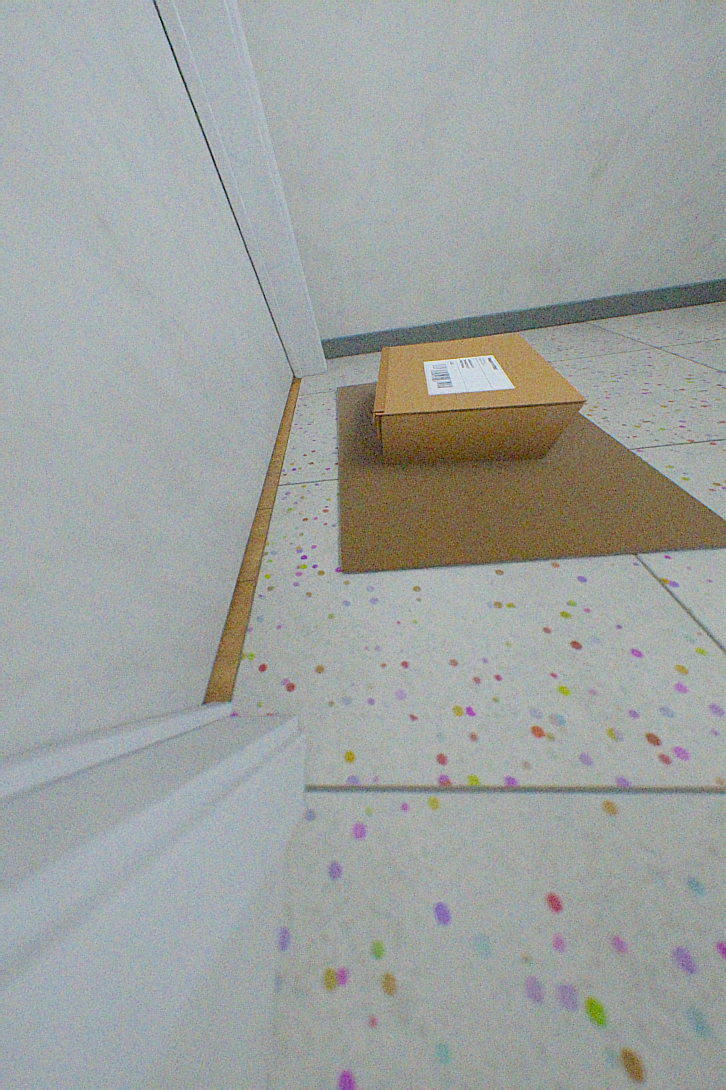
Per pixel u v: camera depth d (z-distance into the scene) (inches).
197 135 14.16
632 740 6.93
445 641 9.09
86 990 2.21
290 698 8.54
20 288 5.35
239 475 13.09
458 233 22.29
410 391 13.47
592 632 8.71
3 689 4.30
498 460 14.46
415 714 7.86
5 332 5.01
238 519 12.37
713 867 5.54
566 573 10.15
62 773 4.19
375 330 28.73
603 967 4.98
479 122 17.64
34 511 5.03
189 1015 3.47
